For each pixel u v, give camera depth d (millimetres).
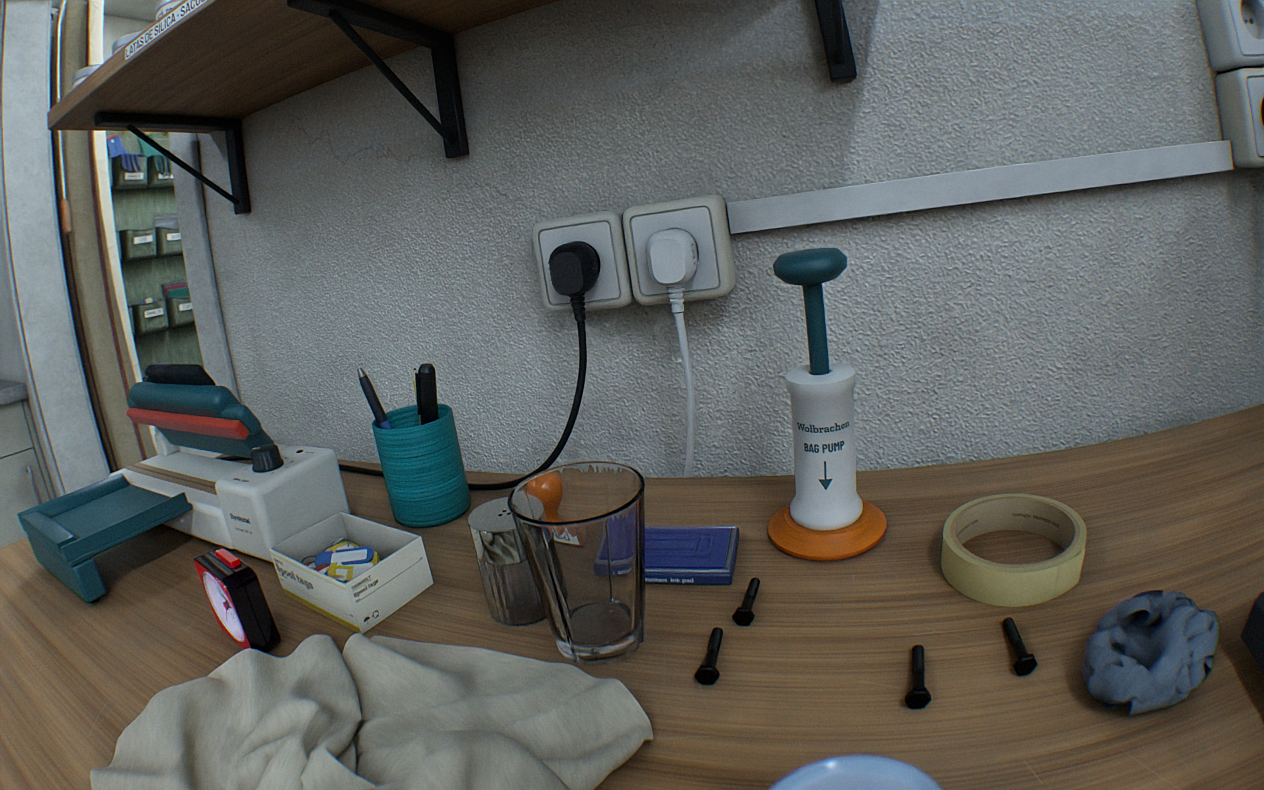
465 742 180
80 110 514
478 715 237
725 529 384
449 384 642
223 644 311
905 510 366
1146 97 344
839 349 480
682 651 281
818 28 454
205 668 284
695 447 541
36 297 1269
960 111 417
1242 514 191
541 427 603
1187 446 292
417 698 262
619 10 519
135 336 2053
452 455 490
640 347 551
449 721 232
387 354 672
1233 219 314
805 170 475
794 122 473
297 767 185
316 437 743
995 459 394
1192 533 209
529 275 587
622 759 204
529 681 270
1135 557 221
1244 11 260
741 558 361
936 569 292
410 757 201
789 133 476
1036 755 139
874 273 462
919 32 422
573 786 188
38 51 1282
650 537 392
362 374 500
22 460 1207
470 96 589
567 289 493
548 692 255
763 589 322
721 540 370
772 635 278
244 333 778
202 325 799
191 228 783
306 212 698
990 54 400
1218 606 146
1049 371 406
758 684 243
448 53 576
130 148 2100
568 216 563
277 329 746
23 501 1179
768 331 503
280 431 773
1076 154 380
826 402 345
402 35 527
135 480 512
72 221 1388
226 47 478
